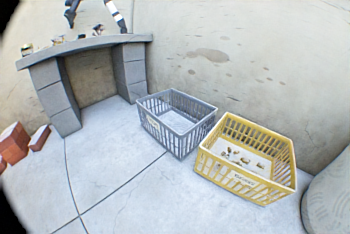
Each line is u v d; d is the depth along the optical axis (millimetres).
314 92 291
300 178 380
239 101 560
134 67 777
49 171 223
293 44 280
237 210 306
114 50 735
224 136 646
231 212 301
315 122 321
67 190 215
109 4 425
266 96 456
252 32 366
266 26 315
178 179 424
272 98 440
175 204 326
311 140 353
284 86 381
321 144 313
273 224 220
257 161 515
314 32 191
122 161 449
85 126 588
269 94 443
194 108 712
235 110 597
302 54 272
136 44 692
